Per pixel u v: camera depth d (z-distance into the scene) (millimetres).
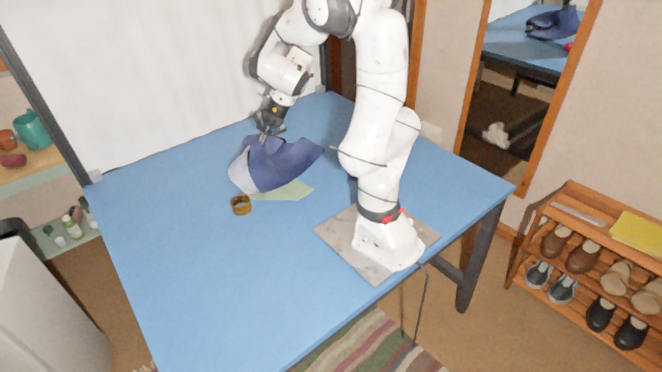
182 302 984
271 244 1127
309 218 1207
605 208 1503
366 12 727
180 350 882
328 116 1717
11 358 1084
